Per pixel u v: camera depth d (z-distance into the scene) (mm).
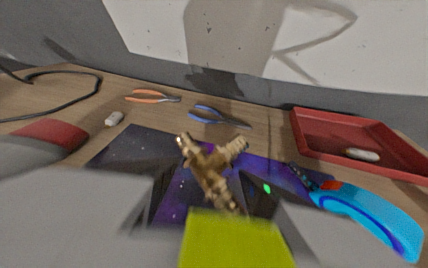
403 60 111
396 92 128
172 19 124
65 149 205
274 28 109
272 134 291
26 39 445
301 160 249
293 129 296
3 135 179
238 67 142
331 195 168
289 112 339
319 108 350
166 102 345
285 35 111
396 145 273
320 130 306
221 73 341
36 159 184
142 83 403
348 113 343
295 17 102
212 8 110
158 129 276
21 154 176
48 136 193
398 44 105
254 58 130
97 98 334
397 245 137
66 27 368
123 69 425
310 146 270
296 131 282
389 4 92
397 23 98
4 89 326
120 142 246
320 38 108
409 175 220
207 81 373
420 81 120
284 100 357
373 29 101
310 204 72
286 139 283
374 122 309
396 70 116
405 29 99
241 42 122
